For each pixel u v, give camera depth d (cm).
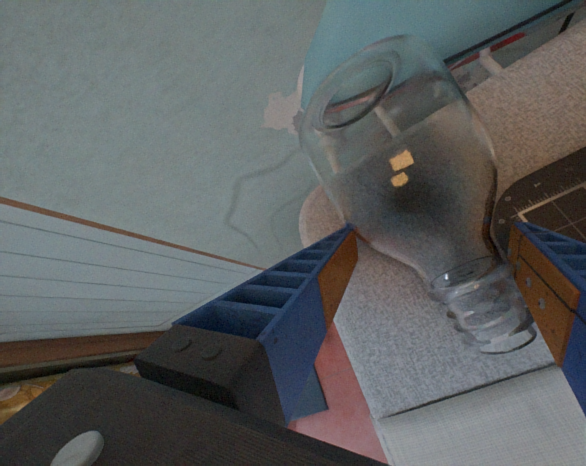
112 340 106.1
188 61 26.1
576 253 8.1
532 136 12.6
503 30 15.3
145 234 46.8
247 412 5.3
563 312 6.6
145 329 115.7
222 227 53.7
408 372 12.4
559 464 9.6
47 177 31.2
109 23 21.7
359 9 14.3
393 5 14.0
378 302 13.7
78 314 81.8
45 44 21.4
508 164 12.7
